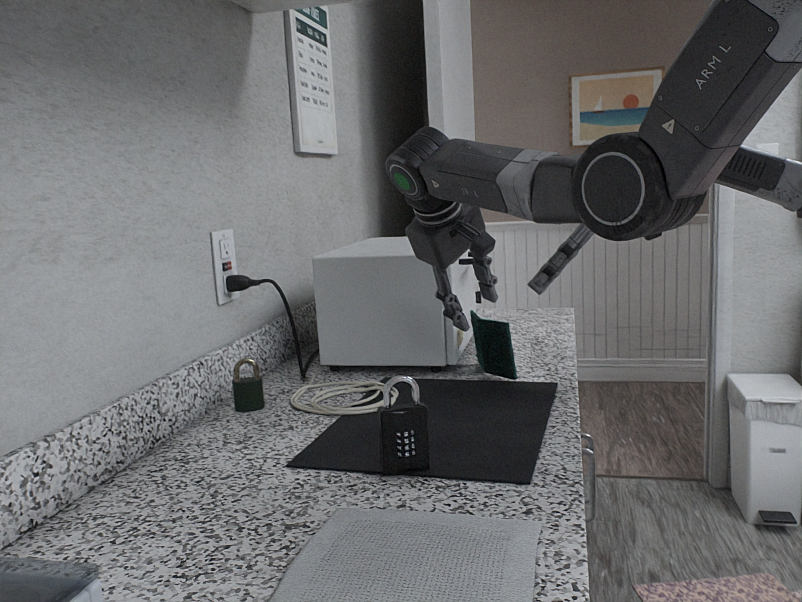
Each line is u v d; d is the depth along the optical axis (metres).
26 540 0.669
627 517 2.499
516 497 0.701
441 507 0.689
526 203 0.731
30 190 0.715
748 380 2.487
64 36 0.768
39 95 0.730
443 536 0.628
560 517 0.655
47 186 0.739
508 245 4.124
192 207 1.025
